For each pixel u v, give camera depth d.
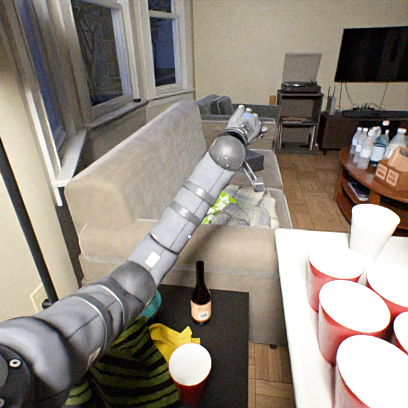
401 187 1.632
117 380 0.636
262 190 0.599
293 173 3.048
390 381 0.381
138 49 2.766
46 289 0.736
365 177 1.817
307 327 0.531
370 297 0.456
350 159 2.112
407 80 3.320
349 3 3.167
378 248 0.658
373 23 3.219
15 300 0.916
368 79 3.370
